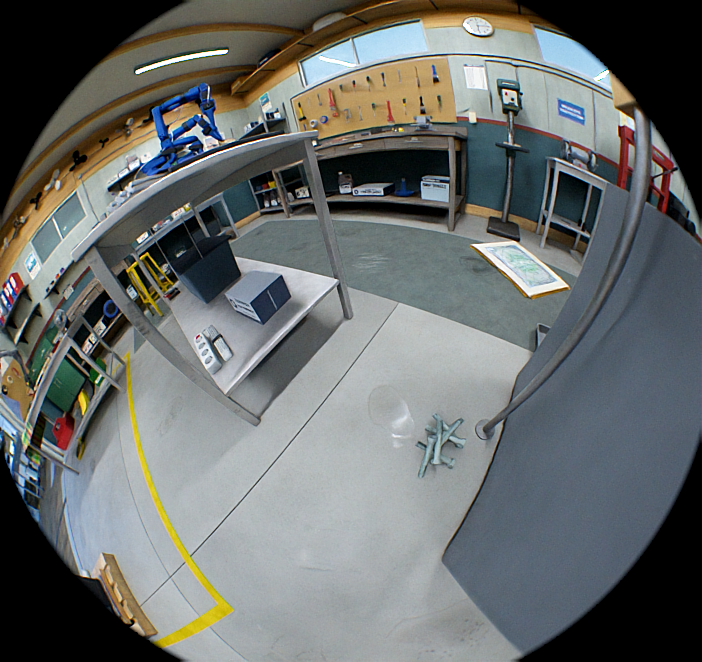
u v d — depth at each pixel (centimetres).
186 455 68.6
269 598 26.9
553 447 21.8
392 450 63.3
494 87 66.3
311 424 74.7
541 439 27.4
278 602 26.0
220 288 106.7
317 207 67.5
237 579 31.1
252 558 39.0
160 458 66.7
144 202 23.8
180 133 38.2
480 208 176.3
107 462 59.1
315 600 27.8
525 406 43.7
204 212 257.4
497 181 143.2
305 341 104.0
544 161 93.1
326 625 19.3
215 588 25.3
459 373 77.0
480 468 51.4
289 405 81.6
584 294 25.7
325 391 83.5
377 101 138.7
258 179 306.7
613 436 8.6
